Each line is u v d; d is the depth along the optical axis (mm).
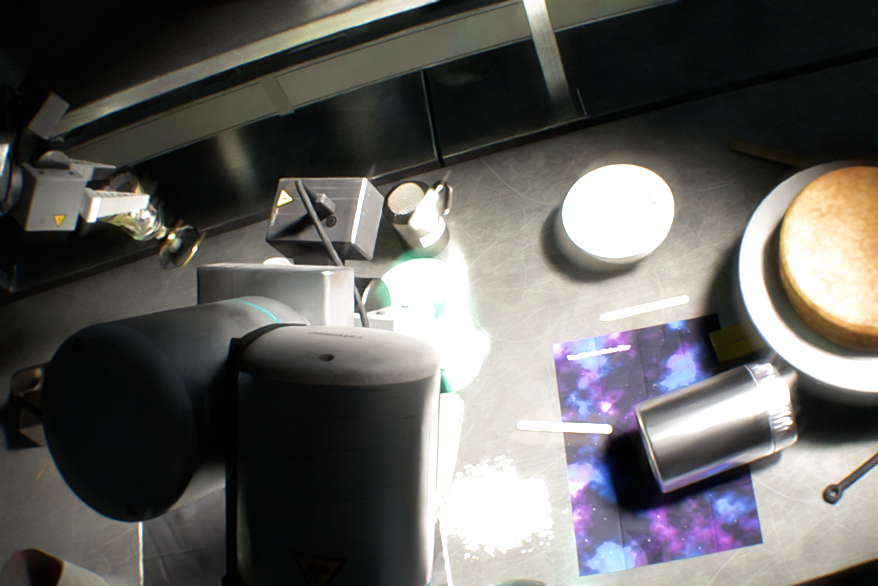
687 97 1336
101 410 425
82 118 1015
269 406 408
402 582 428
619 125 1328
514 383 1169
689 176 1253
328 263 610
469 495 1109
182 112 1253
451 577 1063
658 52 1380
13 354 1428
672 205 1162
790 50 1318
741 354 1088
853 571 952
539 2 1177
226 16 1003
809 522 979
